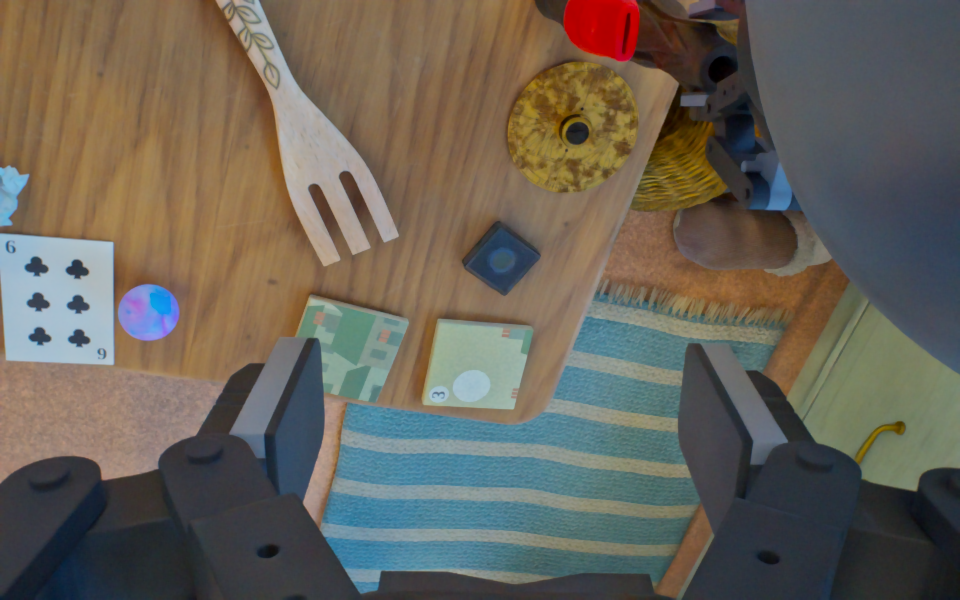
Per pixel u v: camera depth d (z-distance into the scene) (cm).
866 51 11.7
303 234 58.0
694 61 42.0
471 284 62.3
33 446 120.1
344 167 55.7
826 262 132.5
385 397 65.4
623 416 137.8
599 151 59.3
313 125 53.9
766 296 133.2
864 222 14.2
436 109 55.9
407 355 64.0
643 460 142.8
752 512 10.1
